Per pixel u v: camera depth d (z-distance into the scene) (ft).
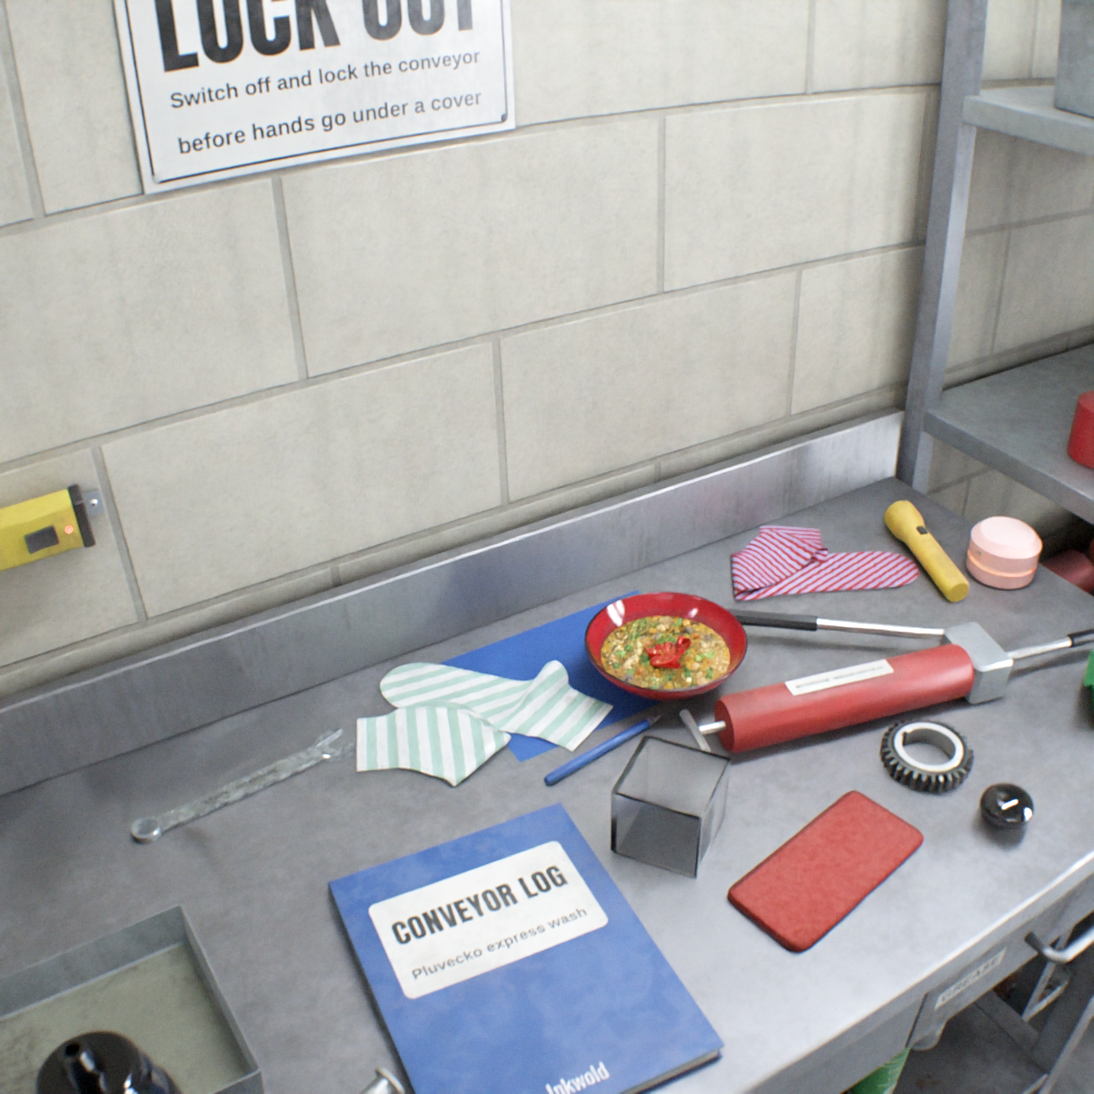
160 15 2.531
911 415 4.656
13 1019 2.514
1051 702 3.425
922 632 3.620
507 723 3.453
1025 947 3.081
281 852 3.034
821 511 4.519
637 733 3.398
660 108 3.422
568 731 3.426
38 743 3.212
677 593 3.753
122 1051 1.680
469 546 3.779
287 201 2.965
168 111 2.665
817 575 4.106
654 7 3.228
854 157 3.935
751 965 2.648
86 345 2.863
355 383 3.356
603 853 3.000
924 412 4.585
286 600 3.604
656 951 2.635
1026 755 3.224
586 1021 2.468
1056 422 4.459
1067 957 2.937
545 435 3.829
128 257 2.809
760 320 4.086
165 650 3.329
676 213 3.656
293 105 2.827
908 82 3.891
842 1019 2.489
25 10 2.364
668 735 3.403
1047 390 4.741
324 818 3.146
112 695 3.275
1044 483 4.102
